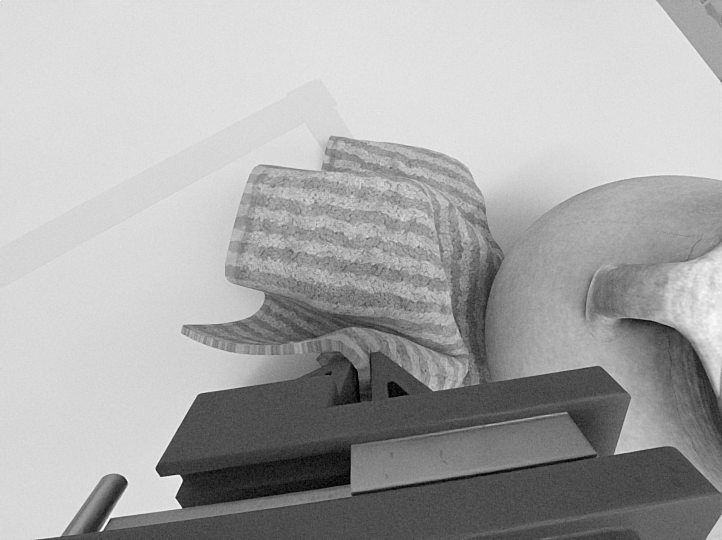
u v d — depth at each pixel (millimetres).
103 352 231
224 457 55
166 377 232
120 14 273
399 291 150
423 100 285
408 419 56
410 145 277
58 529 211
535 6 313
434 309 157
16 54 260
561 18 313
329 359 230
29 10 267
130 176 252
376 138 276
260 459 56
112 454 221
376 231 153
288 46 282
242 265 153
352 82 282
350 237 152
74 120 255
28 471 215
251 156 264
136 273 241
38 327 229
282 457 56
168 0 279
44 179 246
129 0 276
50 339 229
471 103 289
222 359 237
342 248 151
